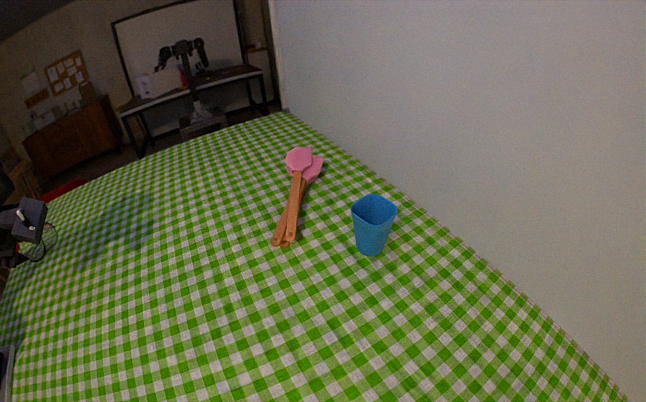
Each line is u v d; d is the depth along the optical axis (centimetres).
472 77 30.0
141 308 35.4
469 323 30.8
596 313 19.5
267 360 29.7
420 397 23.8
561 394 17.5
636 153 12.7
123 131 305.4
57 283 37.3
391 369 27.6
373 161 62.0
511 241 33.2
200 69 203.1
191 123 208.7
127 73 227.1
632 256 14.5
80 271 40.8
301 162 58.5
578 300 22.5
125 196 62.8
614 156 15.4
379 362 28.6
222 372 28.0
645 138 11.2
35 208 23.0
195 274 41.7
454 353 27.8
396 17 36.6
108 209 58.4
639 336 11.9
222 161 72.9
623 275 15.7
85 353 26.6
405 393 24.6
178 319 34.4
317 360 29.6
